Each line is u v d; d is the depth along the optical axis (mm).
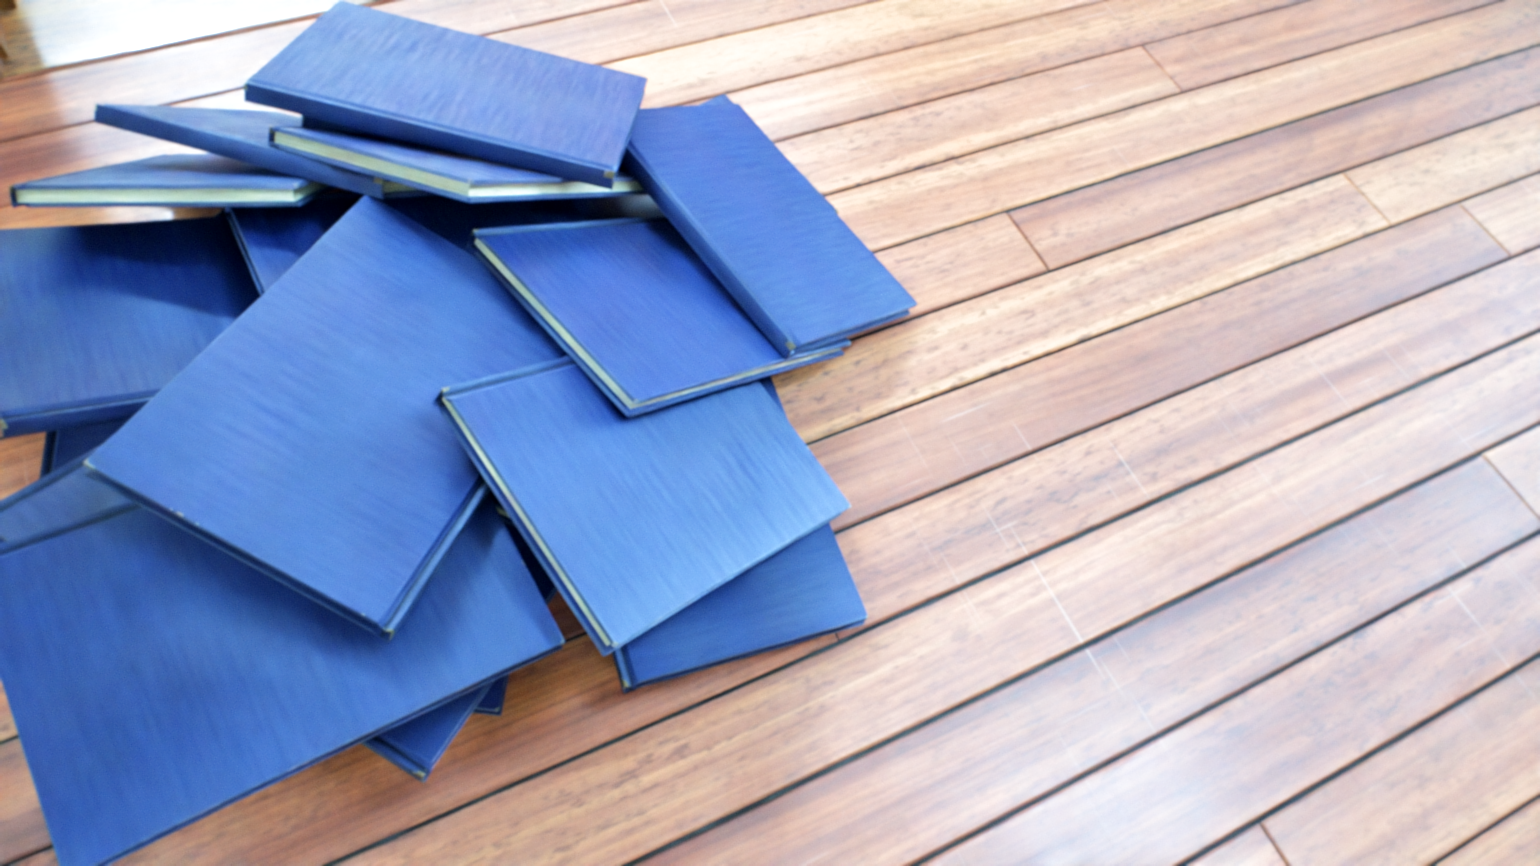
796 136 732
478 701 471
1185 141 768
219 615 399
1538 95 840
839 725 520
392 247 493
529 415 449
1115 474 612
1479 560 608
